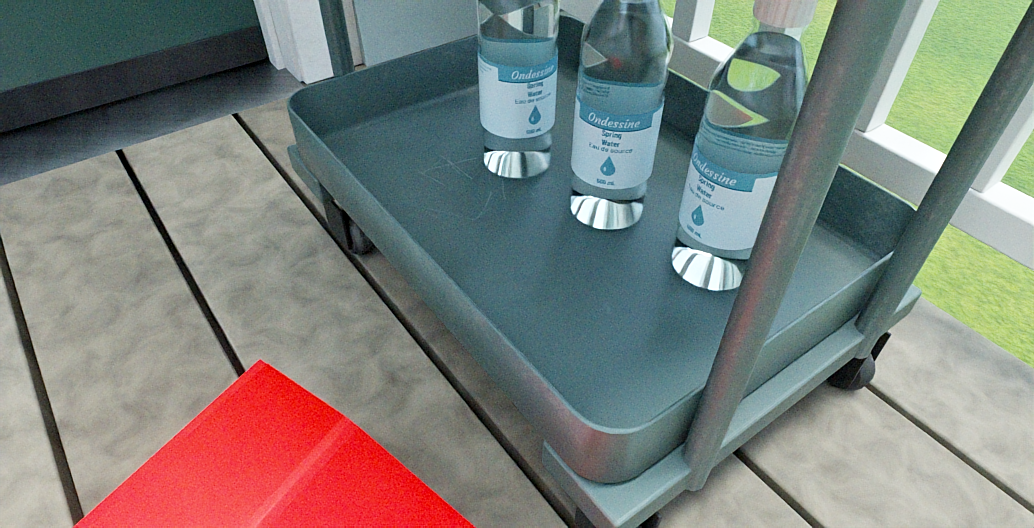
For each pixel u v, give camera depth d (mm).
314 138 535
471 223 549
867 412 563
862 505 504
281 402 376
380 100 644
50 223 711
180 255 700
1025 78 332
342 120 631
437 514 379
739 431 420
